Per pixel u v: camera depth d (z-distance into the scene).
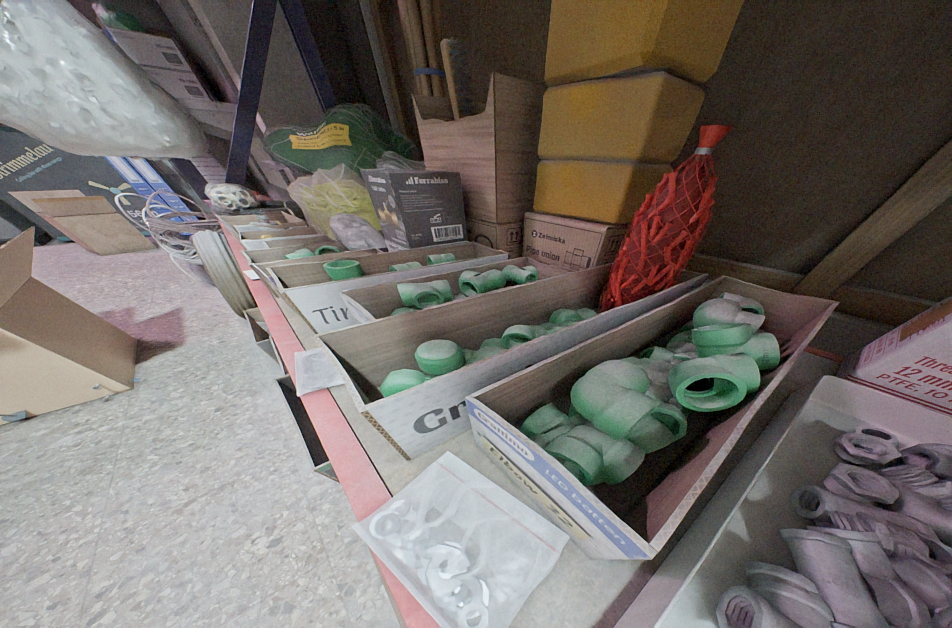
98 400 0.732
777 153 0.457
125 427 0.665
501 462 0.198
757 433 0.258
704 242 0.602
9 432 0.642
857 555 0.151
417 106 0.437
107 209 1.631
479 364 0.188
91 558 0.452
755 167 0.484
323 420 0.254
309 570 0.448
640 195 0.360
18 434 0.639
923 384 0.267
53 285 1.318
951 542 0.169
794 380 0.327
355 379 0.262
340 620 0.401
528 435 0.219
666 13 0.225
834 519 0.169
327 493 0.551
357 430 0.246
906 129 0.366
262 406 0.734
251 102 0.884
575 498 0.130
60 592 0.416
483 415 0.164
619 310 0.272
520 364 0.224
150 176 1.793
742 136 0.475
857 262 0.443
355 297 0.318
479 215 0.475
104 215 1.641
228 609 0.407
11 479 0.553
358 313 0.297
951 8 0.308
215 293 1.305
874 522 0.161
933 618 0.123
